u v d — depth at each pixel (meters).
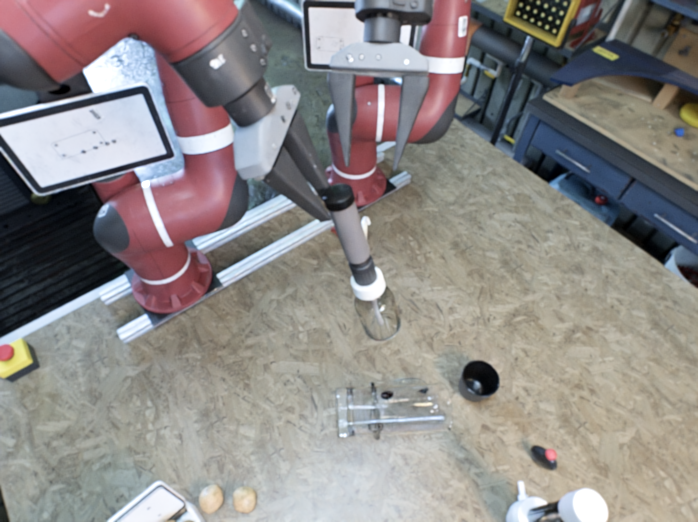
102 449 0.906
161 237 0.804
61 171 0.739
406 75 0.578
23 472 0.874
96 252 2.272
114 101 0.689
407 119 0.583
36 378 0.994
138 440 0.919
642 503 0.863
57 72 0.331
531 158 2.445
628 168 1.427
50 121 0.668
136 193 0.780
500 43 2.072
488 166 1.465
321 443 0.924
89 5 0.307
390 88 0.996
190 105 0.722
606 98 1.596
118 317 1.094
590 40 1.742
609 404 0.985
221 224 0.845
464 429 0.947
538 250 1.252
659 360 1.052
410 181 1.413
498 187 1.405
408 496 0.866
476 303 1.141
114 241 0.786
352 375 1.017
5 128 0.646
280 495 0.863
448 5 0.868
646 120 1.521
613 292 1.170
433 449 0.921
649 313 1.132
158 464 0.891
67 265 2.209
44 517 0.827
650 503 0.863
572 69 1.510
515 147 2.340
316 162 0.526
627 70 1.462
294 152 0.506
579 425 0.956
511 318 1.116
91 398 0.970
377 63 0.566
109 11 0.316
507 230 1.295
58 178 0.746
